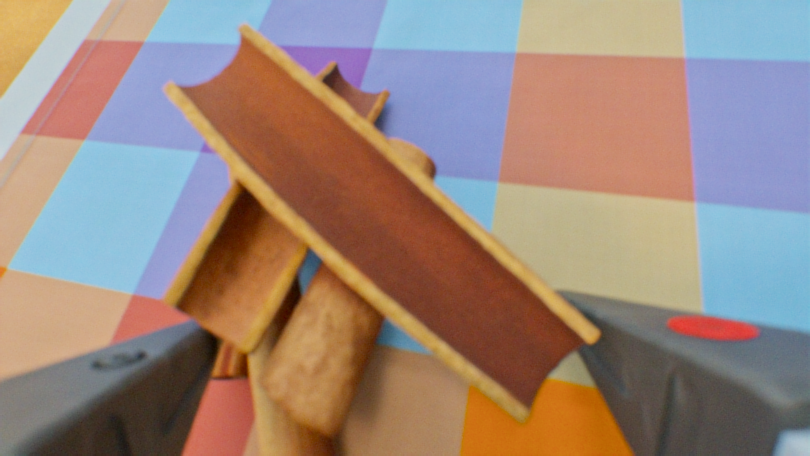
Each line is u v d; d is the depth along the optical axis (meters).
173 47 0.184
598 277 0.113
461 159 0.136
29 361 0.130
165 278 0.135
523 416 0.076
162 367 0.068
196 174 0.151
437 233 0.091
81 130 0.171
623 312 0.079
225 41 0.180
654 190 0.121
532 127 0.137
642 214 0.118
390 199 0.094
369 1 0.176
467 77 0.150
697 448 0.057
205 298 0.088
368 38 0.167
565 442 0.098
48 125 0.176
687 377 0.059
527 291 0.082
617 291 0.111
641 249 0.114
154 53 0.185
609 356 0.079
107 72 0.184
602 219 0.120
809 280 0.104
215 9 0.191
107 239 0.145
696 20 0.144
